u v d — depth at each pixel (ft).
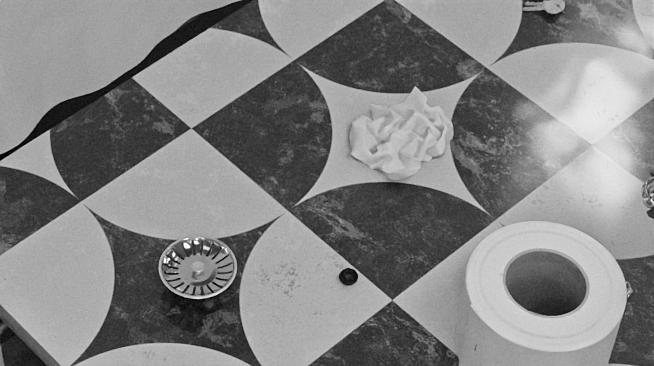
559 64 6.340
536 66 6.332
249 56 6.352
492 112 6.183
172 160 6.022
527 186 5.962
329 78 6.284
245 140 6.085
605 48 6.395
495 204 5.908
